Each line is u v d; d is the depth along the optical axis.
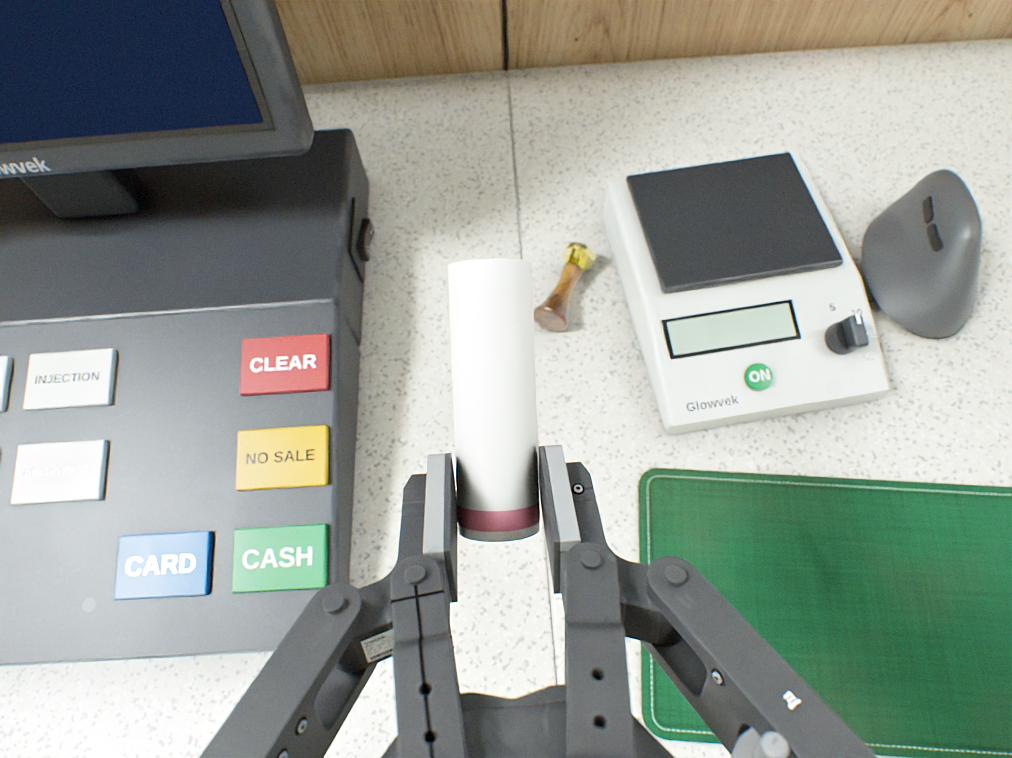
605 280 0.478
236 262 0.421
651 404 0.432
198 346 0.398
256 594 0.360
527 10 0.536
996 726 0.339
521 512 0.182
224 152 0.360
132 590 0.358
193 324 0.402
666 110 0.554
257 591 0.356
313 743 0.134
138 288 0.414
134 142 0.352
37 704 0.363
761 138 0.536
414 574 0.147
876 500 0.395
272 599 0.359
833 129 0.537
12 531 0.372
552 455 0.180
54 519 0.373
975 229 0.403
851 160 0.521
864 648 0.358
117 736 0.355
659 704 0.350
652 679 0.356
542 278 0.481
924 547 0.381
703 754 0.341
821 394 0.408
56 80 0.322
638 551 0.390
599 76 0.576
